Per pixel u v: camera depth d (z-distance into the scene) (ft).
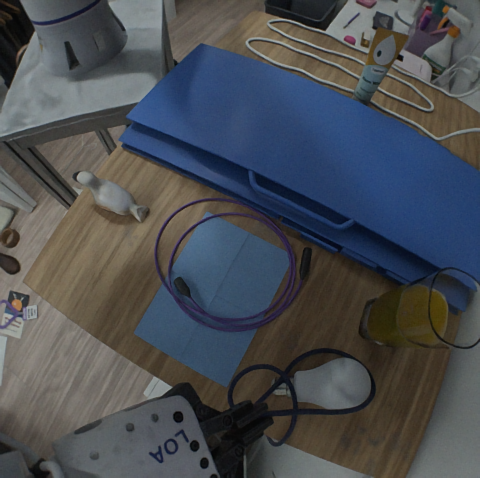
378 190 1.141
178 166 1.206
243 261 1.145
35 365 3.513
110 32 1.499
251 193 1.175
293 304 1.101
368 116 1.284
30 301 3.815
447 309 0.803
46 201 4.376
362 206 1.110
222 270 1.129
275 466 2.342
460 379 0.971
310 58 1.601
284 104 1.270
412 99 1.547
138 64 1.596
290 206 1.120
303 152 1.180
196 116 1.219
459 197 1.165
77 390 3.461
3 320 3.671
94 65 1.560
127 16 1.809
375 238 1.139
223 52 1.388
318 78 1.506
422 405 0.981
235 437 0.685
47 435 3.195
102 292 1.075
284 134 1.207
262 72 1.342
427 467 0.860
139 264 1.121
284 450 2.390
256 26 1.699
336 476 1.399
